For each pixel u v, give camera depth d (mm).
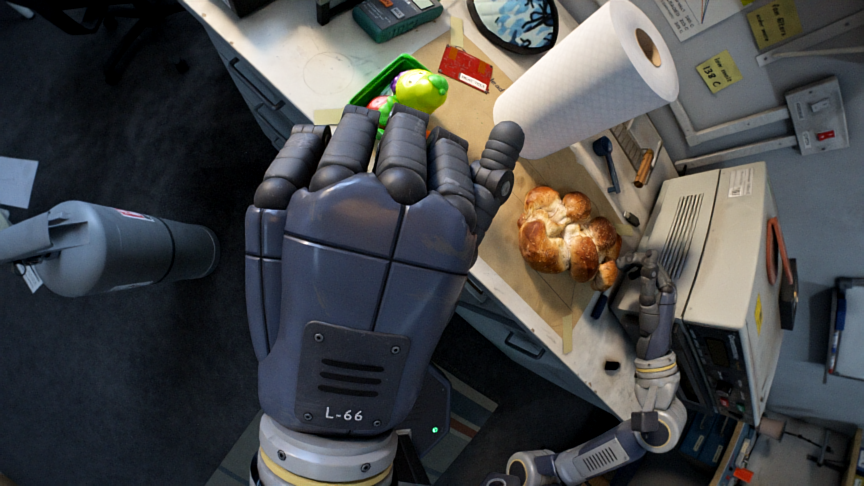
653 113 554
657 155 511
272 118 580
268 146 971
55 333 612
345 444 84
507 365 1301
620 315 457
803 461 639
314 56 317
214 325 886
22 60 518
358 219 75
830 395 547
